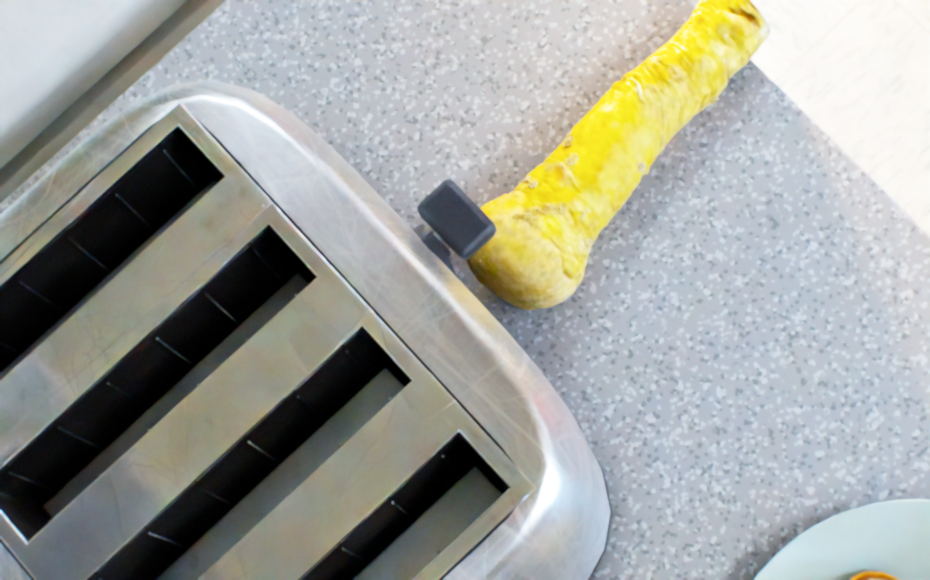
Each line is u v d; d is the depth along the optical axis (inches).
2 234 35.48
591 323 41.67
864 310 41.13
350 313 34.49
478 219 35.73
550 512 33.67
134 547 34.69
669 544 40.58
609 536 40.74
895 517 39.62
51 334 34.98
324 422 37.73
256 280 36.84
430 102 43.00
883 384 40.78
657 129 40.78
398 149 42.87
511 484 33.60
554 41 42.99
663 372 41.30
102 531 34.17
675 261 41.75
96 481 34.36
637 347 41.46
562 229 39.95
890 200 41.54
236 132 35.41
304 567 33.68
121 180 35.56
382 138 42.95
